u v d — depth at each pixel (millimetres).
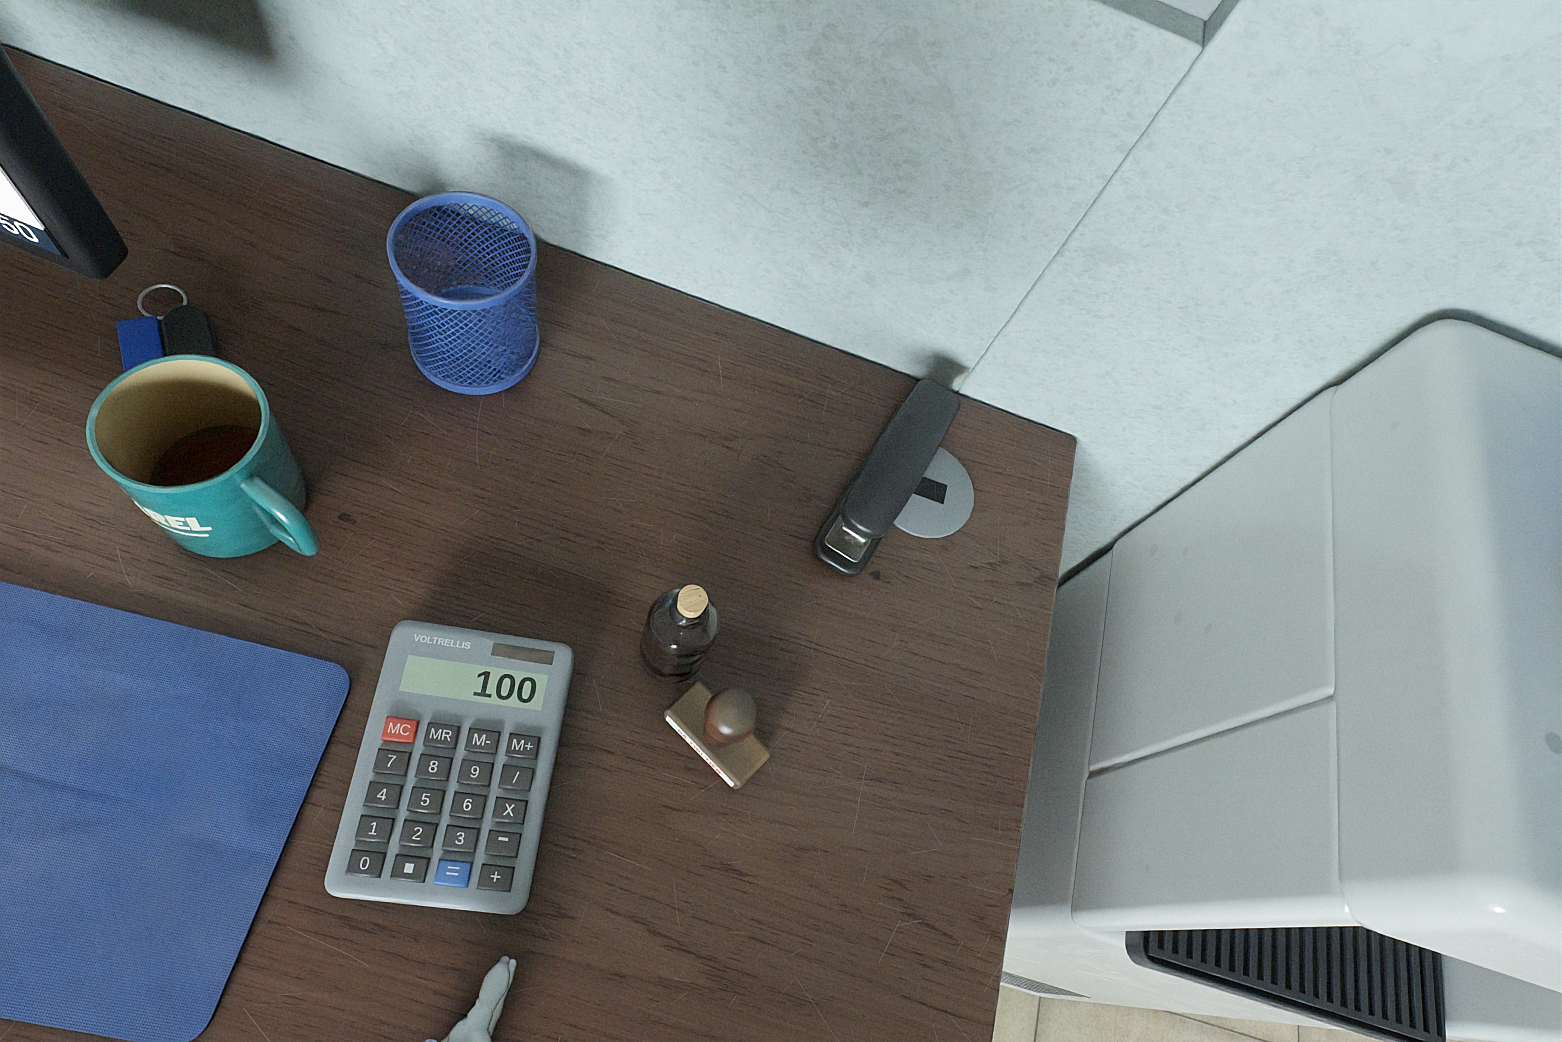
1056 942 732
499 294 521
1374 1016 643
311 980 452
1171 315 573
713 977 493
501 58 534
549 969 477
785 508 618
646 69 515
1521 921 367
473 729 498
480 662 514
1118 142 479
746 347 664
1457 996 658
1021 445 685
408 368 597
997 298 599
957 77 471
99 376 549
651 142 560
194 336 559
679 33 490
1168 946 630
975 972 524
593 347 635
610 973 482
